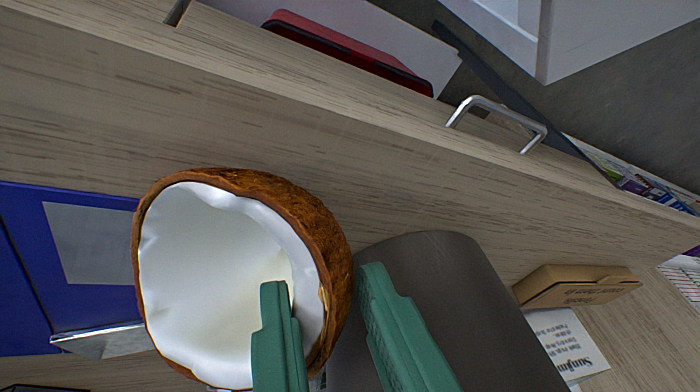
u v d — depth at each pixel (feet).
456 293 0.687
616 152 5.812
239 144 0.514
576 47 0.815
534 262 1.190
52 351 0.889
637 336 2.575
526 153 1.165
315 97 0.501
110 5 0.411
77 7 0.375
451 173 0.686
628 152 5.896
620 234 1.163
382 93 0.944
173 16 0.706
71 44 0.363
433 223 0.826
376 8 2.423
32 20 0.339
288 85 0.487
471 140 0.715
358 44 2.409
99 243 0.605
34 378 1.015
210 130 0.484
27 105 0.402
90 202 0.527
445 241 0.814
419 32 2.634
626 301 2.678
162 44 0.404
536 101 4.446
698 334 2.273
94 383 1.157
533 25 0.831
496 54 3.749
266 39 0.821
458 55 2.840
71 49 0.367
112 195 0.534
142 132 0.462
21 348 0.839
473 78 3.933
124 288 0.734
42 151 0.452
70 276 0.660
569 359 1.385
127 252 0.642
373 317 0.423
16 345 0.822
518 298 1.300
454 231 0.881
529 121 1.047
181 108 0.448
